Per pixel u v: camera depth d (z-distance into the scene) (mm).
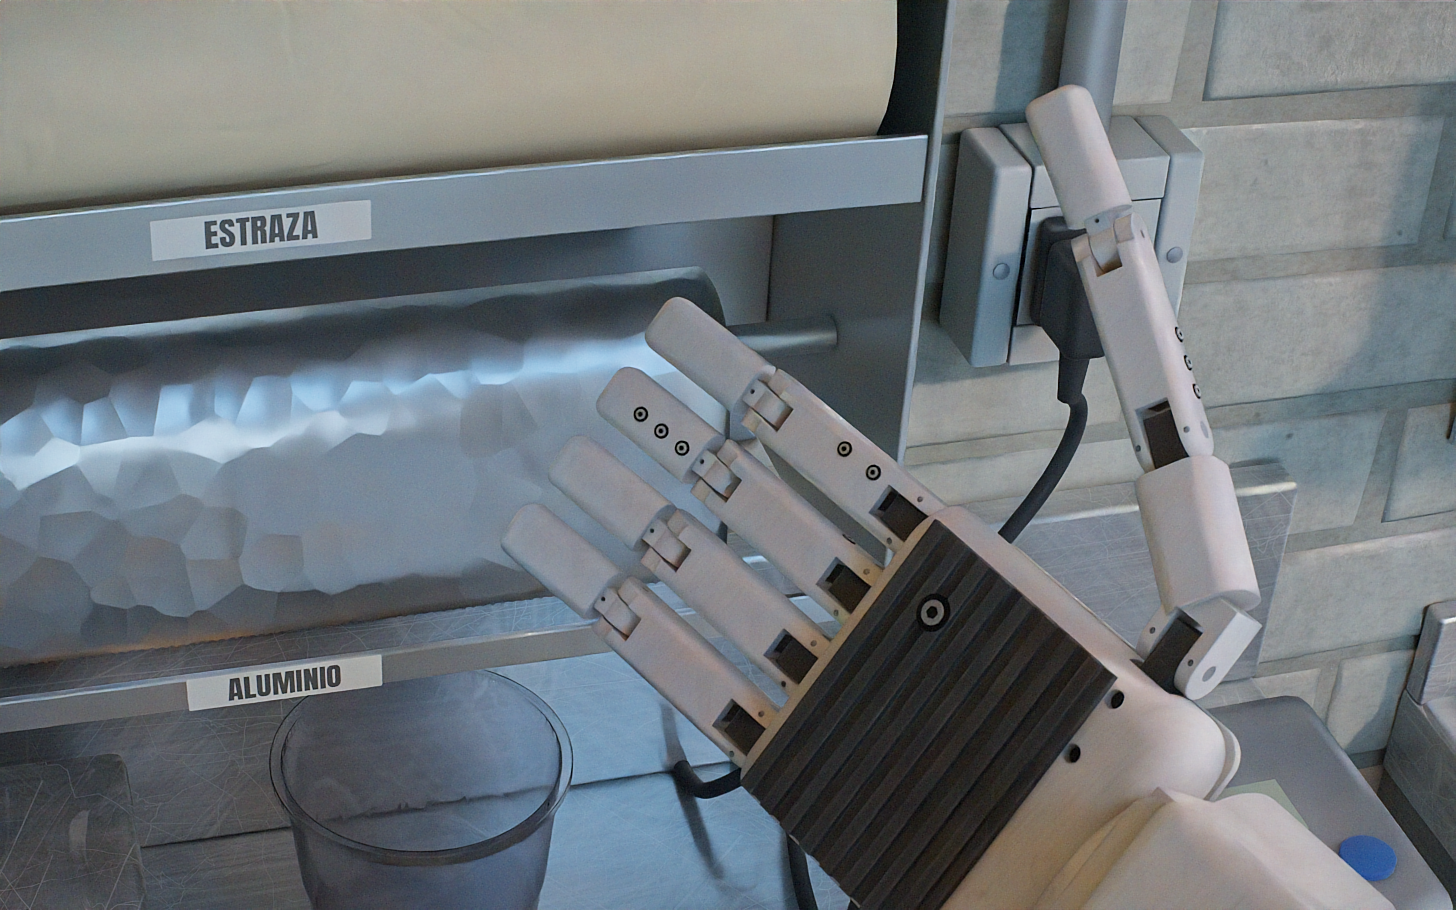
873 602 528
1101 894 435
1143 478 506
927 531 524
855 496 545
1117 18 821
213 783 889
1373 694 1088
